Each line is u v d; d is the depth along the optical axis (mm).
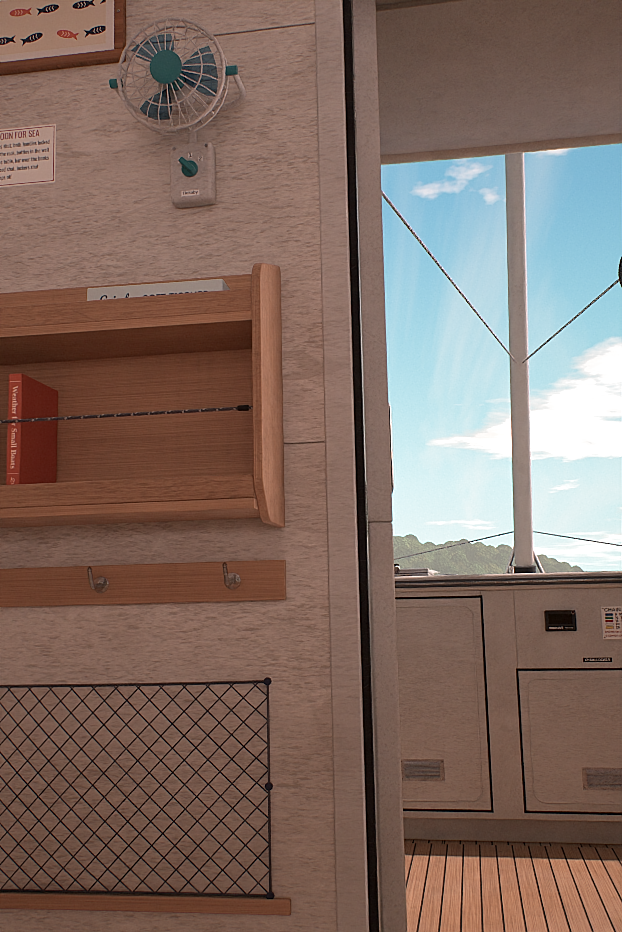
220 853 1353
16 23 1605
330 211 1464
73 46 1580
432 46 1945
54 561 1460
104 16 1579
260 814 1352
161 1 1572
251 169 1502
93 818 1391
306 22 1523
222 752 1374
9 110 1590
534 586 3358
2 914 1393
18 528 1478
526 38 1927
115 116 1556
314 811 1340
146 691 1406
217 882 1348
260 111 1514
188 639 1407
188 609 1414
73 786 1403
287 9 1532
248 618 1396
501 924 2456
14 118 1586
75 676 1427
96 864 1380
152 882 1363
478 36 1916
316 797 1343
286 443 1428
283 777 1354
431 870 2953
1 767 1425
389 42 1929
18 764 1422
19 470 1356
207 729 1382
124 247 1519
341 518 1390
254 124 1512
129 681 1412
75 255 1531
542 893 2706
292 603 1389
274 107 1511
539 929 2415
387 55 1972
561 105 2202
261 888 1337
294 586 1392
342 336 1431
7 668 1447
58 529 1467
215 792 1367
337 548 1385
